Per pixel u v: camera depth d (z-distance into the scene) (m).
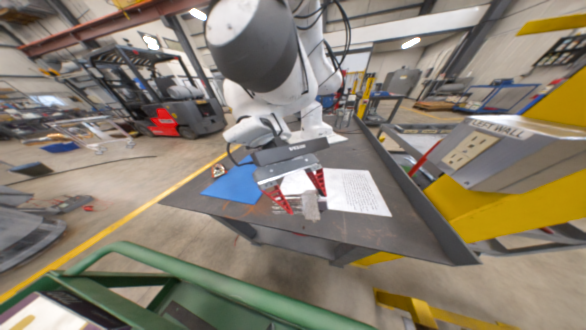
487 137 0.157
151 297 0.731
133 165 2.248
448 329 0.570
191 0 4.527
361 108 2.687
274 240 0.786
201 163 2.134
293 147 0.173
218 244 0.963
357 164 0.492
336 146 0.650
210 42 0.118
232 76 0.137
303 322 0.165
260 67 0.122
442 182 0.265
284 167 0.218
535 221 0.191
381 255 0.526
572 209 0.161
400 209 0.308
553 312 0.590
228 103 0.231
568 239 0.470
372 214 0.302
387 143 2.308
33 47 7.382
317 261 0.826
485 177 0.155
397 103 2.614
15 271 0.899
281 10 0.102
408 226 0.271
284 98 0.187
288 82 0.156
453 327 0.574
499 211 0.192
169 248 0.963
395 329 0.580
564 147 0.114
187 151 2.647
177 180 1.746
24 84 8.157
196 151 2.612
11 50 7.734
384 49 6.519
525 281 0.683
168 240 1.017
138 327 0.166
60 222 1.111
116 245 0.270
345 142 0.686
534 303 0.617
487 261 0.766
